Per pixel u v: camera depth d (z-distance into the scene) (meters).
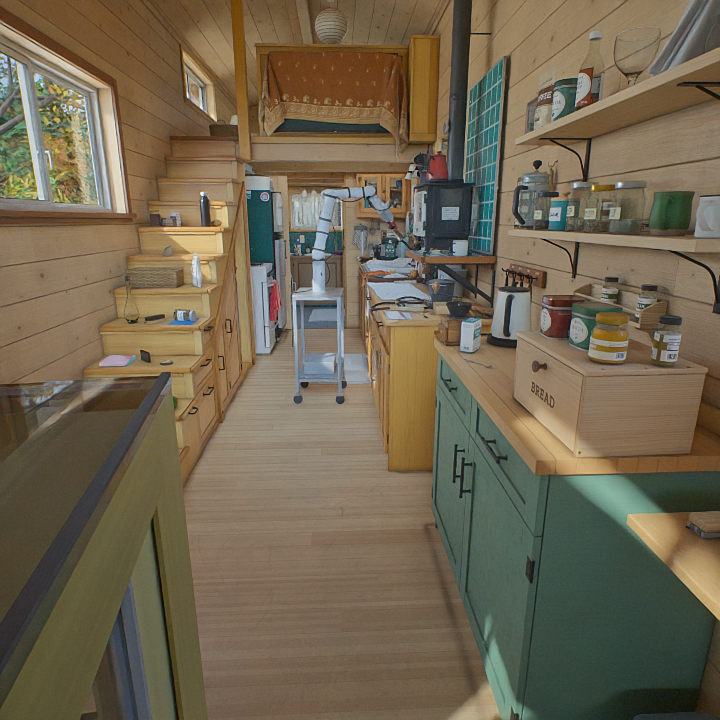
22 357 2.257
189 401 2.820
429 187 2.806
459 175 2.919
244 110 4.240
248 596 1.876
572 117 1.410
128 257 3.375
